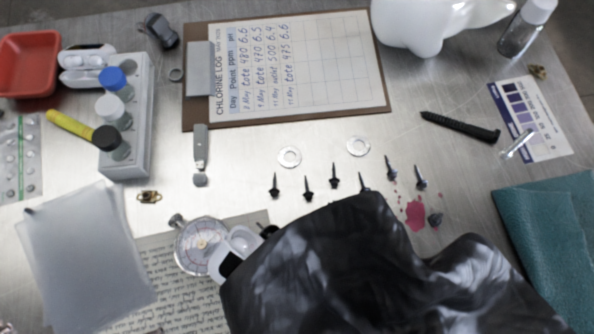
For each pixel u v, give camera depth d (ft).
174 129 1.542
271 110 1.550
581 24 4.999
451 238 1.362
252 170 1.470
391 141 1.507
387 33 1.525
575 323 1.222
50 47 1.683
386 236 1.136
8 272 1.343
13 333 1.269
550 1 1.411
